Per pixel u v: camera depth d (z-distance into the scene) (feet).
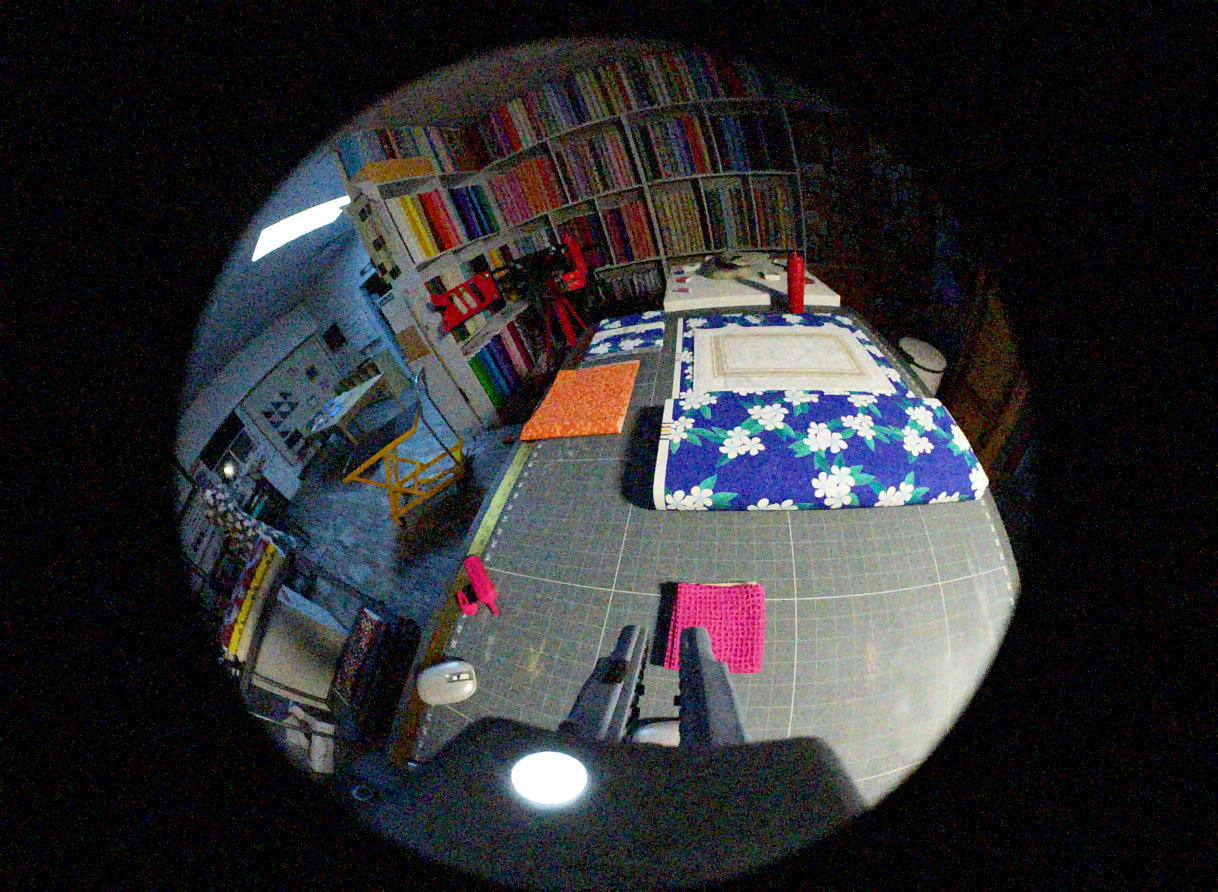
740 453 1.267
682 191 6.376
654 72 2.934
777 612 0.930
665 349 2.436
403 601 5.009
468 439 8.342
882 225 5.008
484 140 4.957
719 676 0.231
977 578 0.558
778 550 1.089
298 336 11.484
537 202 6.715
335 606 5.333
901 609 0.709
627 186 6.018
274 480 10.415
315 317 12.163
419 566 5.550
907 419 1.057
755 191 5.213
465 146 4.999
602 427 1.846
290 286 7.433
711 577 1.113
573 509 1.555
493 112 4.155
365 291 10.991
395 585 5.352
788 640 0.845
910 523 0.897
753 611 0.907
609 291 8.309
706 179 5.873
